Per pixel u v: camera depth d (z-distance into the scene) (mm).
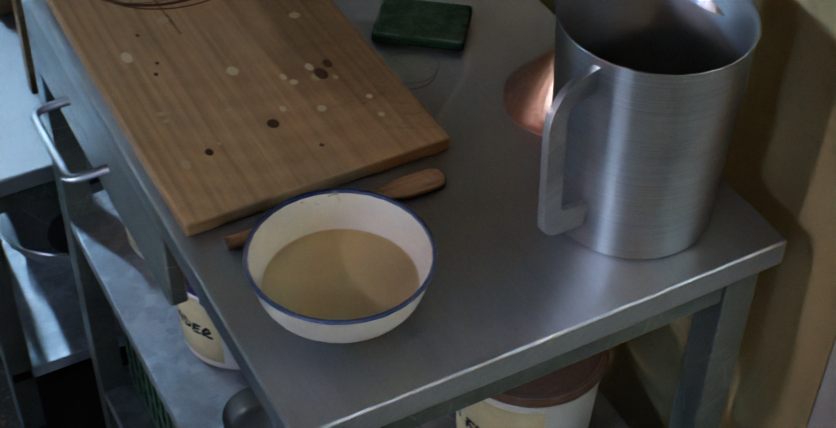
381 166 1275
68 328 2114
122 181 1360
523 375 1183
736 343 1311
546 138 1072
